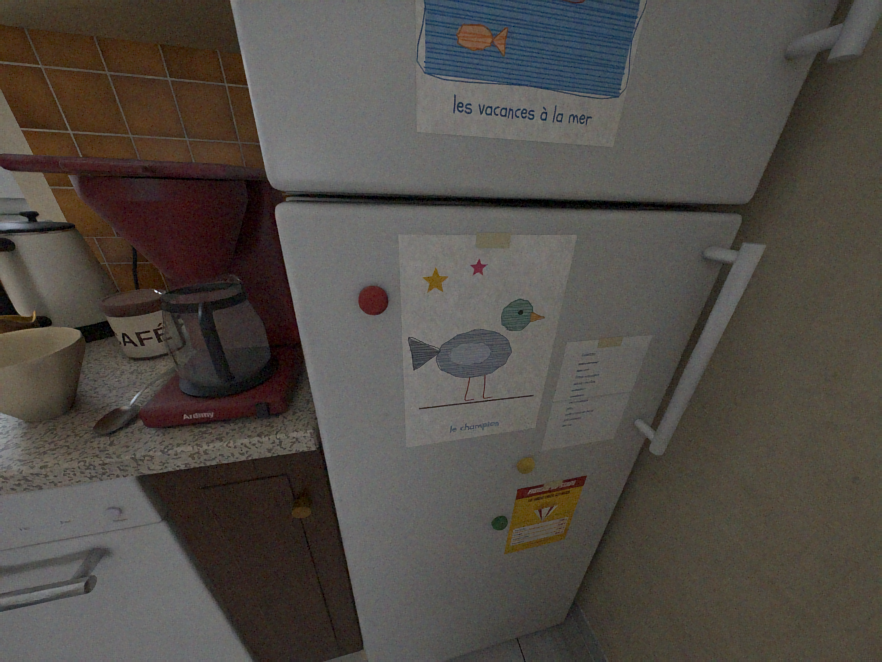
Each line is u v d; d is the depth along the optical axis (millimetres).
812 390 411
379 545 551
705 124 342
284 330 565
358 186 292
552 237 360
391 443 447
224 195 357
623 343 465
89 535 461
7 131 652
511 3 257
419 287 350
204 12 509
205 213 349
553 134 310
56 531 439
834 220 379
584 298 411
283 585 609
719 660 560
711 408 538
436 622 742
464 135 292
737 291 390
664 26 290
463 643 838
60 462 379
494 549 651
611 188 350
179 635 617
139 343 575
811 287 404
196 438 421
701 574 580
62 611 515
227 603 599
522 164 316
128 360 588
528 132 304
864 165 353
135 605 549
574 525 685
